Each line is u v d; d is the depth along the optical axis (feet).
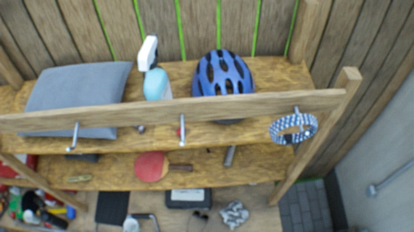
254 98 1.753
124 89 2.824
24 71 2.897
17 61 2.724
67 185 3.409
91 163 3.633
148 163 3.611
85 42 2.710
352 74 1.755
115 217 4.543
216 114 1.867
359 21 2.741
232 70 2.362
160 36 2.799
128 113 1.766
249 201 4.775
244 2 2.524
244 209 4.623
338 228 6.544
